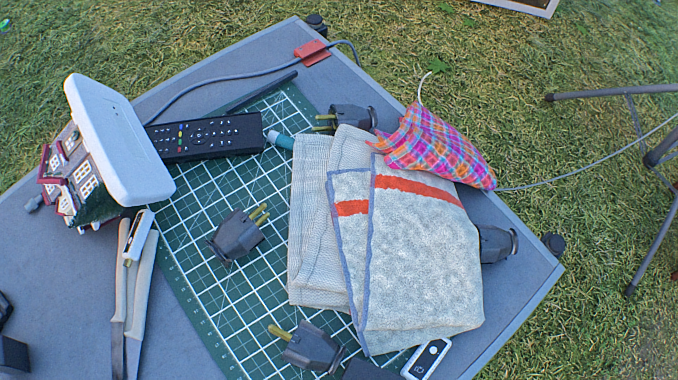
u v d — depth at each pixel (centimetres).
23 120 116.6
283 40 55.6
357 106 46.2
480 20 157.2
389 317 35.0
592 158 128.4
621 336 98.4
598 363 94.3
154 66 130.7
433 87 135.0
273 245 41.3
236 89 50.7
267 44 55.0
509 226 44.9
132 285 37.3
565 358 95.2
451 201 42.2
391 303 35.8
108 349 34.6
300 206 42.1
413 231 39.2
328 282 37.4
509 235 40.8
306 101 50.2
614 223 116.7
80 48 133.8
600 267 107.5
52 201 38.2
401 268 37.5
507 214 45.5
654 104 149.5
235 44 54.6
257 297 38.7
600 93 116.0
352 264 37.7
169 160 42.6
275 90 50.7
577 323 100.1
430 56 142.3
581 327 99.6
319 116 44.7
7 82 124.9
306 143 44.6
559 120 134.7
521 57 148.8
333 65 53.9
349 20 148.0
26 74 127.1
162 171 40.2
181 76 51.3
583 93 122.2
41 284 36.5
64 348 33.8
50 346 33.6
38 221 39.9
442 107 131.0
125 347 34.2
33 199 39.6
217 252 37.1
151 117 47.3
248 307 38.2
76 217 33.7
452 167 42.3
